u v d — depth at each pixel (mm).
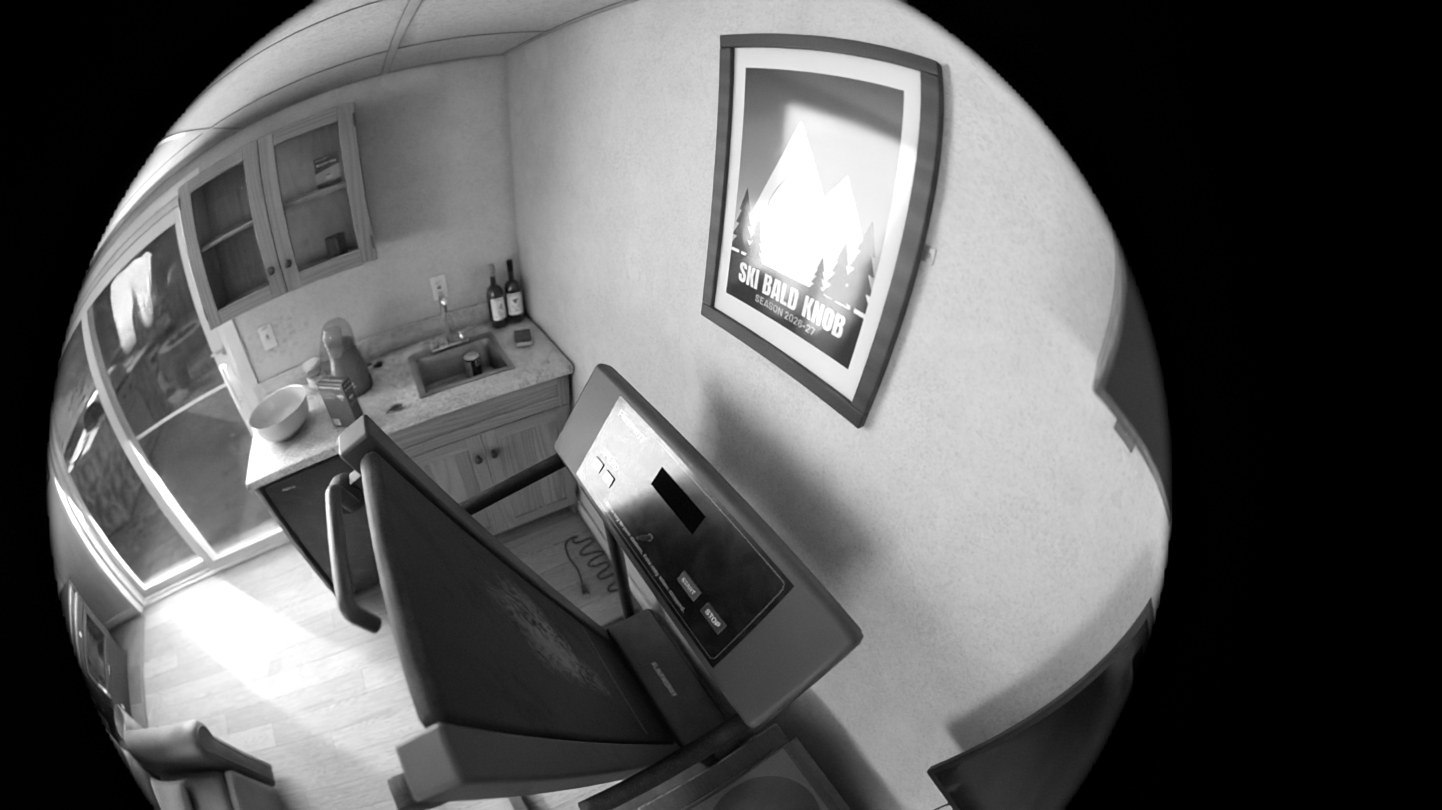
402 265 1614
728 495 696
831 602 558
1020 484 404
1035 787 274
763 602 624
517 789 437
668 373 1129
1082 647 305
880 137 379
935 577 581
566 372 1697
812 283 615
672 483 776
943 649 584
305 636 1790
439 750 346
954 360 452
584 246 1269
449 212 1562
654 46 613
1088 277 209
